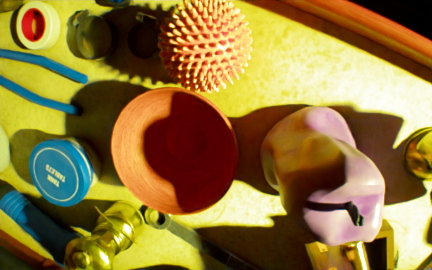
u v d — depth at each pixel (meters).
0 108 0.320
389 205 0.257
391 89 0.231
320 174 0.153
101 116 0.293
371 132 0.243
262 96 0.255
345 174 0.144
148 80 0.272
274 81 0.249
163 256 0.324
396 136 0.240
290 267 0.295
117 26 0.264
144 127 0.262
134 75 0.274
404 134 0.238
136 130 0.257
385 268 0.257
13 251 0.351
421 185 0.245
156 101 0.244
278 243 0.290
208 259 0.313
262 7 0.235
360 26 0.199
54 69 0.278
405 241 0.262
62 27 0.276
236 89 0.258
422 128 0.233
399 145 0.241
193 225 0.305
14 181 0.345
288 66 0.244
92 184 0.295
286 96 0.250
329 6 0.195
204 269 0.318
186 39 0.185
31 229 0.312
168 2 0.249
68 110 0.286
